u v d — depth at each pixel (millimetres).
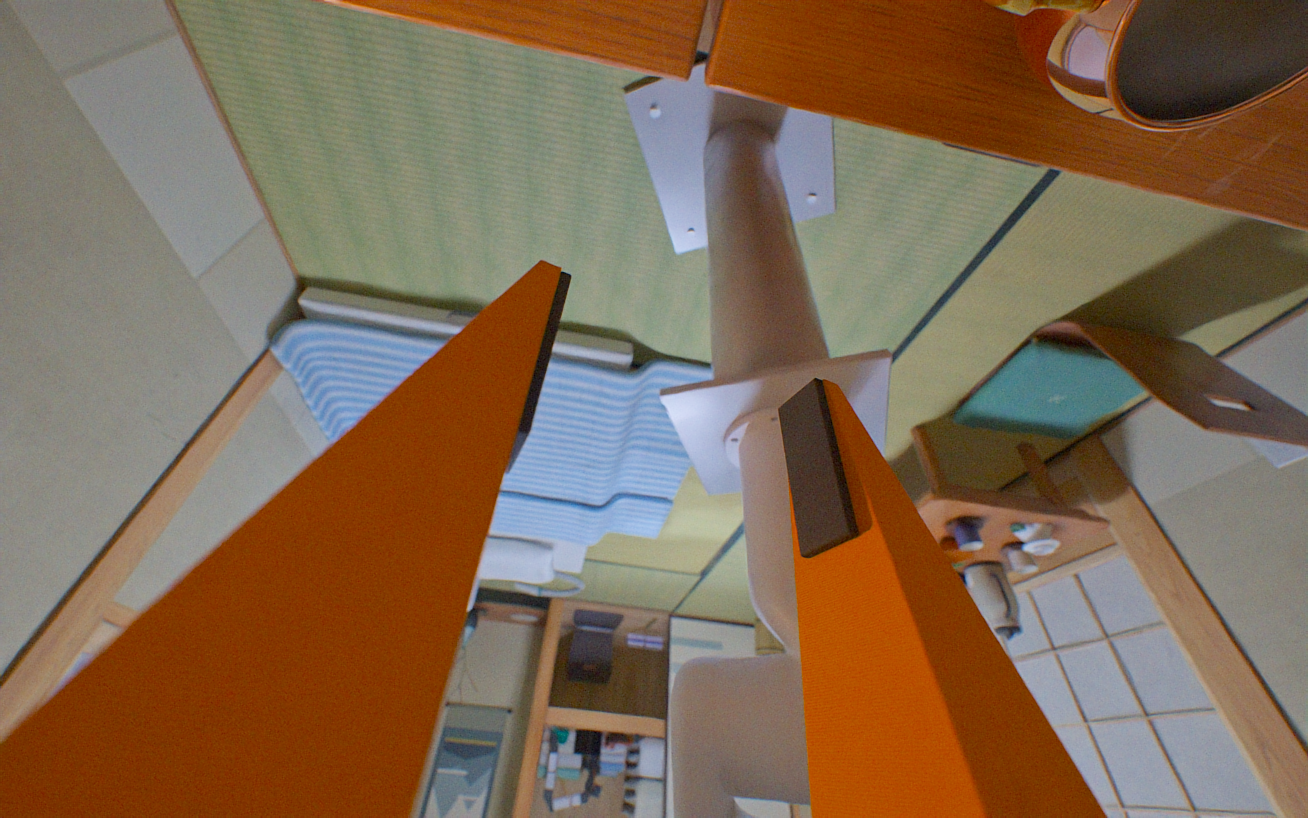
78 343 810
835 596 72
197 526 1139
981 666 59
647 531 2370
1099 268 1138
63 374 795
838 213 1083
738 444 524
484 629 3855
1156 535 1397
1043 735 56
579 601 3589
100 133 786
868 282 1221
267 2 850
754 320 560
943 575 68
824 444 82
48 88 705
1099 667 1538
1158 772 1346
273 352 1267
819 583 76
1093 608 1583
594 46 247
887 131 942
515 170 1062
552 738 3396
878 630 63
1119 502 1508
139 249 886
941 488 1495
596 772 3338
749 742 335
